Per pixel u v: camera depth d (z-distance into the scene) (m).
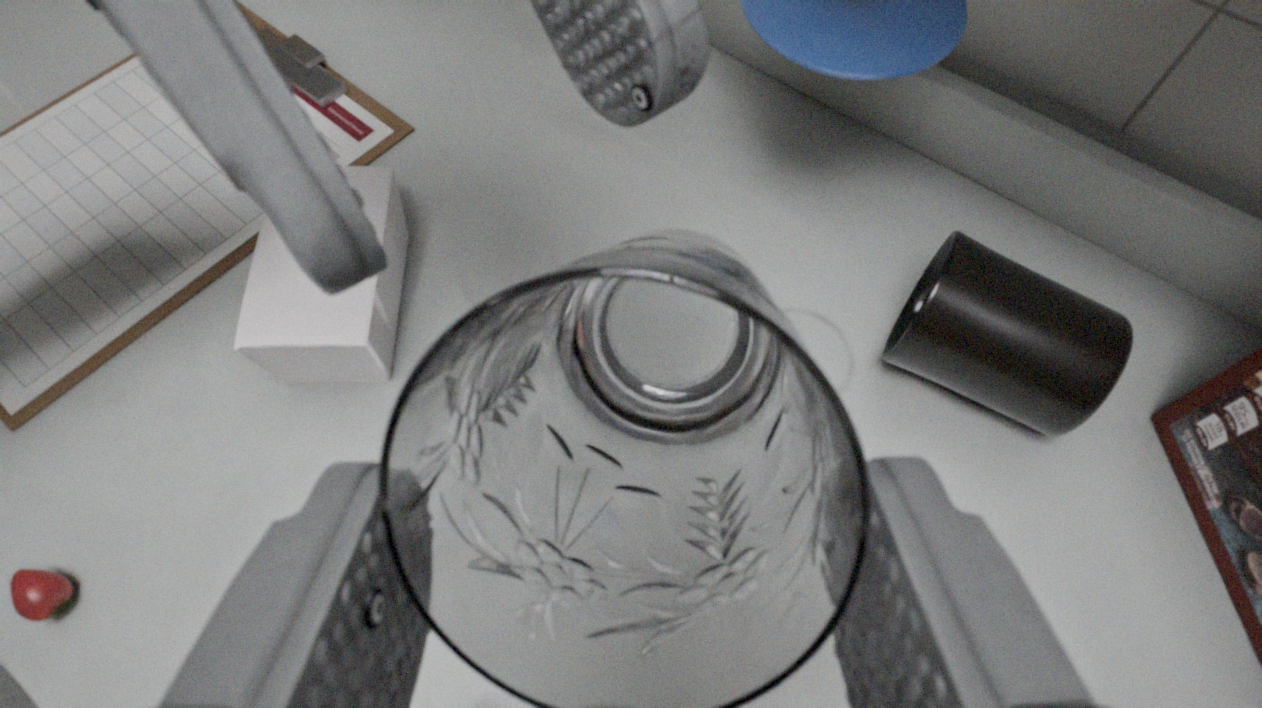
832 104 0.568
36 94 0.571
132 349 0.469
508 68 0.589
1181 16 0.417
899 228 0.519
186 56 0.092
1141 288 0.498
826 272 0.501
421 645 0.121
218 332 0.475
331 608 0.088
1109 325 0.394
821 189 0.535
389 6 0.622
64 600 0.387
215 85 0.093
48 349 0.463
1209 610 0.401
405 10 0.620
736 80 0.585
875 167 0.545
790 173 0.541
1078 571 0.410
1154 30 0.430
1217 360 0.473
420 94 0.575
